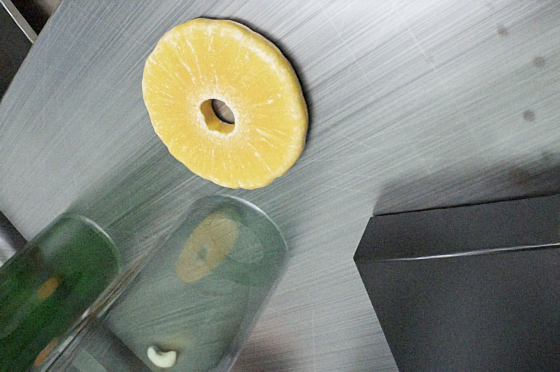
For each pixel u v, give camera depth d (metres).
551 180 0.169
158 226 0.276
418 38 0.161
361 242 0.196
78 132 0.259
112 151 0.256
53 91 0.249
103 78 0.229
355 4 0.163
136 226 0.285
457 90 0.165
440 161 0.184
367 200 0.208
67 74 0.237
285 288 0.262
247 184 0.216
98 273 0.337
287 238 0.240
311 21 0.173
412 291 0.185
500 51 0.152
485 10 0.146
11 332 0.826
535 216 0.164
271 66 0.178
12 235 0.373
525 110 0.159
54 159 0.283
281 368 0.311
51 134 0.270
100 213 0.293
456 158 0.180
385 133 0.187
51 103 0.255
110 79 0.227
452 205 0.192
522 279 0.161
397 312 0.195
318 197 0.218
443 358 0.200
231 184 0.220
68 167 0.281
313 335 0.277
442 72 0.164
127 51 0.214
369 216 0.212
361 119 0.188
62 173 0.287
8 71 1.275
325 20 0.171
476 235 0.170
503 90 0.158
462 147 0.177
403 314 0.194
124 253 0.307
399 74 0.171
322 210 0.221
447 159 0.182
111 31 0.211
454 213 0.187
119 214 0.286
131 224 0.286
